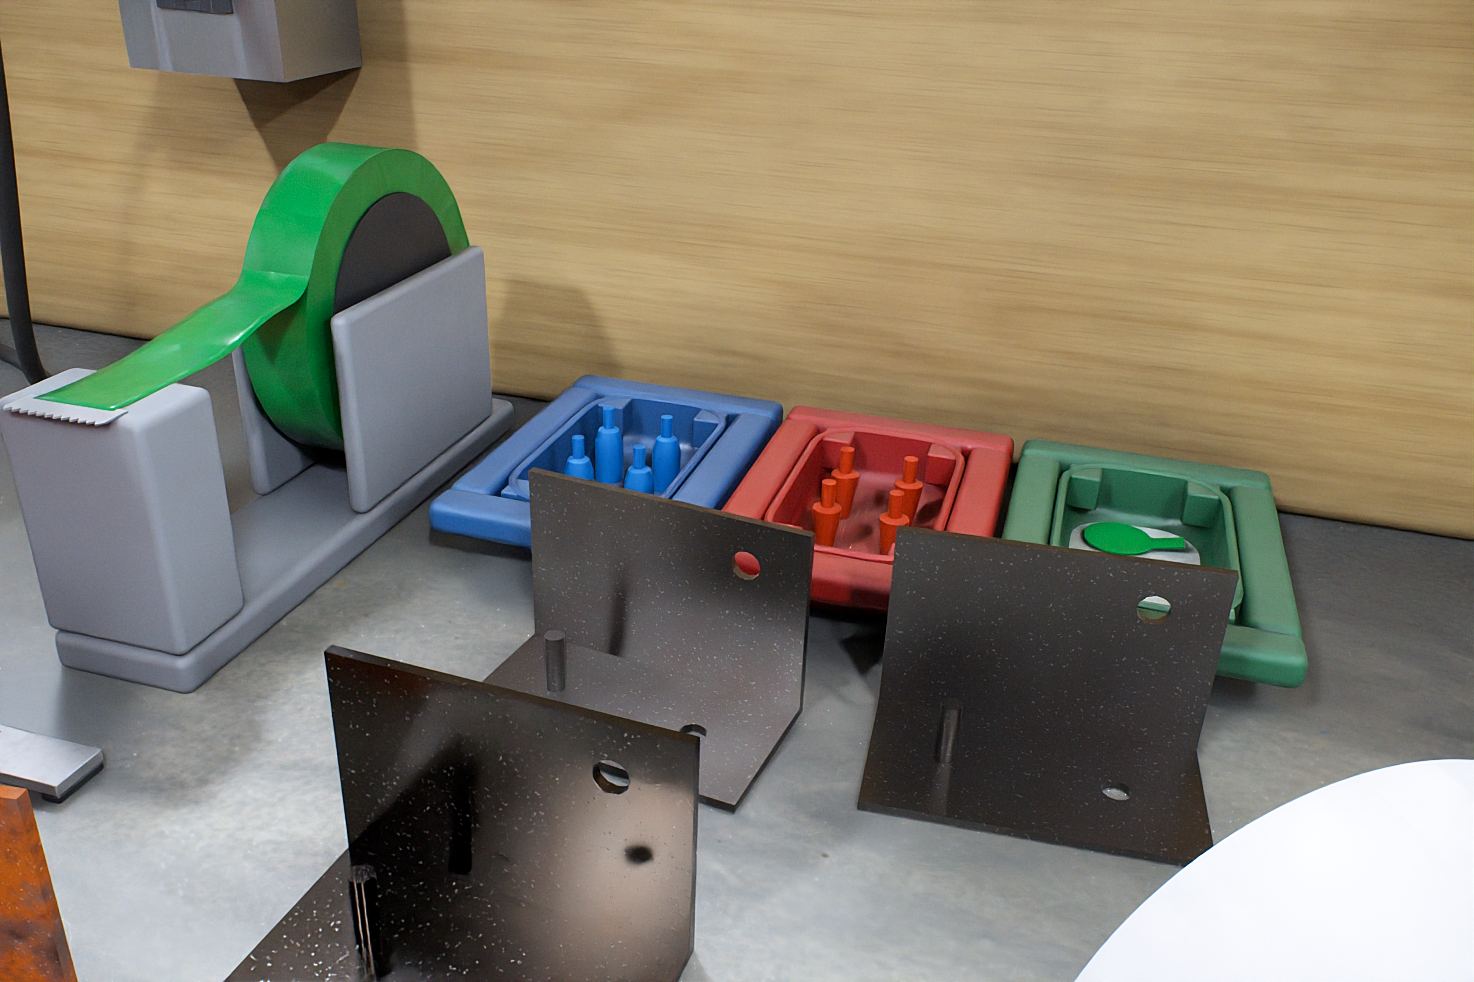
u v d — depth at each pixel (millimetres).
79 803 322
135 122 574
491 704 270
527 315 556
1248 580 396
